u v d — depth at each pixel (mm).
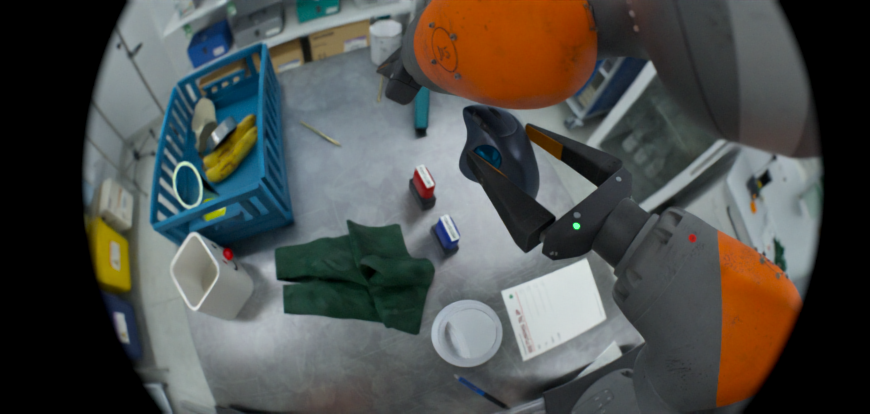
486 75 177
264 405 327
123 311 619
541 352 478
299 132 614
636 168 1801
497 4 143
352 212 553
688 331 123
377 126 655
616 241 202
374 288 478
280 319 427
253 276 450
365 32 1721
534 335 494
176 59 1219
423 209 570
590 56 161
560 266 570
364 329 455
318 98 667
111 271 628
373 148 626
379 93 691
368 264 428
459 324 345
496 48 158
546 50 147
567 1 137
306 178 567
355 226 498
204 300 302
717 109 75
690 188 1686
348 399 383
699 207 1156
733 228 914
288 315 435
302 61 1652
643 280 163
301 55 1608
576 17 141
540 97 171
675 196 1846
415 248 543
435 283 518
